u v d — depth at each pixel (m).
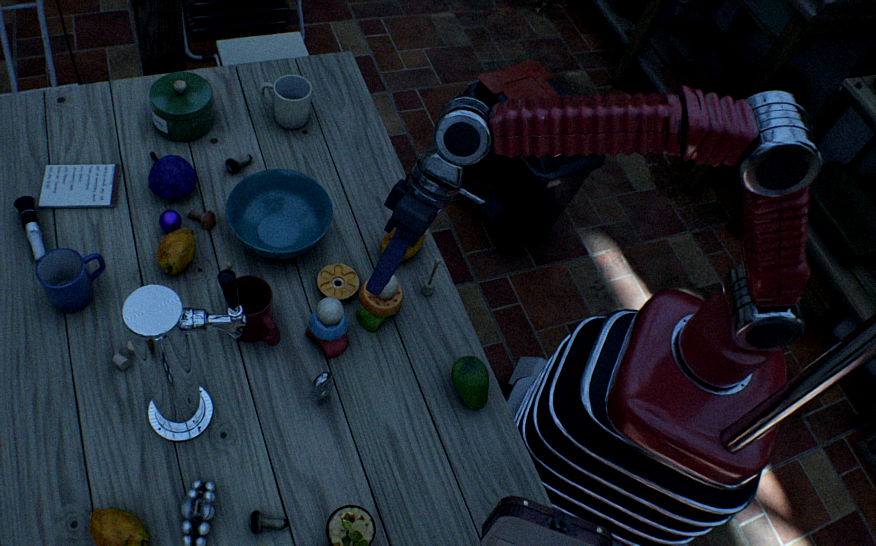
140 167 1.439
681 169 2.897
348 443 1.208
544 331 2.326
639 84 3.156
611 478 1.526
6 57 2.362
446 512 1.175
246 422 1.192
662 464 1.435
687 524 1.573
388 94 2.795
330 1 3.053
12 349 1.171
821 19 2.118
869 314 2.255
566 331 2.342
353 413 1.241
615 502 1.590
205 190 1.440
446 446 1.241
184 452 1.141
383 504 1.162
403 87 2.833
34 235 1.271
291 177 1.422
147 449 1.130
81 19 2.708
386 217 1.493
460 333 1.374
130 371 1.197
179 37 1.871
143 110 1.525
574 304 2.409
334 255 1.415
